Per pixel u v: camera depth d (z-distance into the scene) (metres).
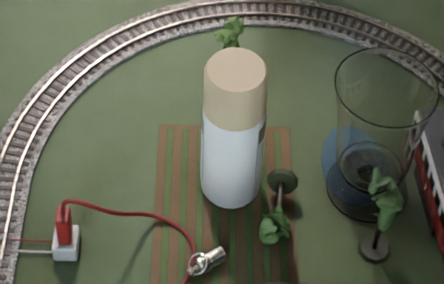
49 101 0.847
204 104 0.721
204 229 0.763
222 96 0.693
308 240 0.760
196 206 0.778
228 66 0.708
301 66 0.894
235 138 0.719
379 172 0.712
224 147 0.727
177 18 0.929
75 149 0.816
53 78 0.863
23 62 0.885
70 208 0.773
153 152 0.816
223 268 0.739
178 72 0.883
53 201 0.777
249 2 0.947
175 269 0.736
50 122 0.831
